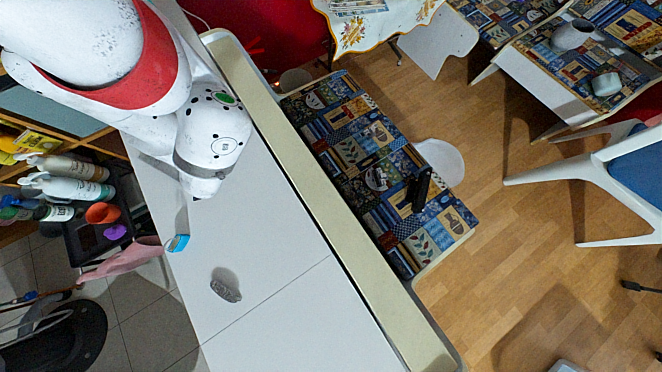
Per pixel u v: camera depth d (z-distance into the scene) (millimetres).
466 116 1457
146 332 1008
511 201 1257
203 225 430
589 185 1300
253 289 393
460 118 1451
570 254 1161
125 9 123
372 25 1011
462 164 1332
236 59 555
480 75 1447
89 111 274
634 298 1093
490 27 1128
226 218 436
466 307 1066
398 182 818
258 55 1260
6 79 614
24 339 857
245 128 233
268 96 517
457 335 1025
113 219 879
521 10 1173
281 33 1222
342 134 885
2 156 763
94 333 982
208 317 377
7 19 96
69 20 106
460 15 1180
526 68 1156
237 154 257
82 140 848
